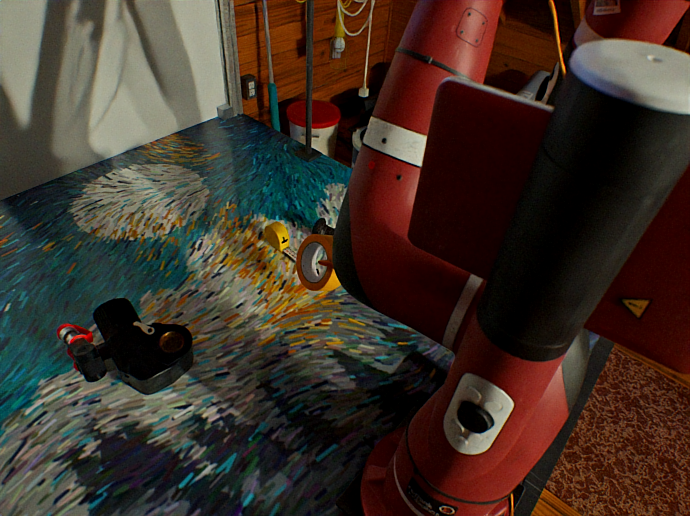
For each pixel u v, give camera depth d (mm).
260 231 1119
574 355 440
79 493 660
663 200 263
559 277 299
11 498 647
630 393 1668
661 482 1431
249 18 2224
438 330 475
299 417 773
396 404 804
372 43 3074
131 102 1280
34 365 806
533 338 340
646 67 227
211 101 1490
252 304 948
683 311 318
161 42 1264
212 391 796
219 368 831
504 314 345
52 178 1210
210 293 961
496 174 343
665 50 252
